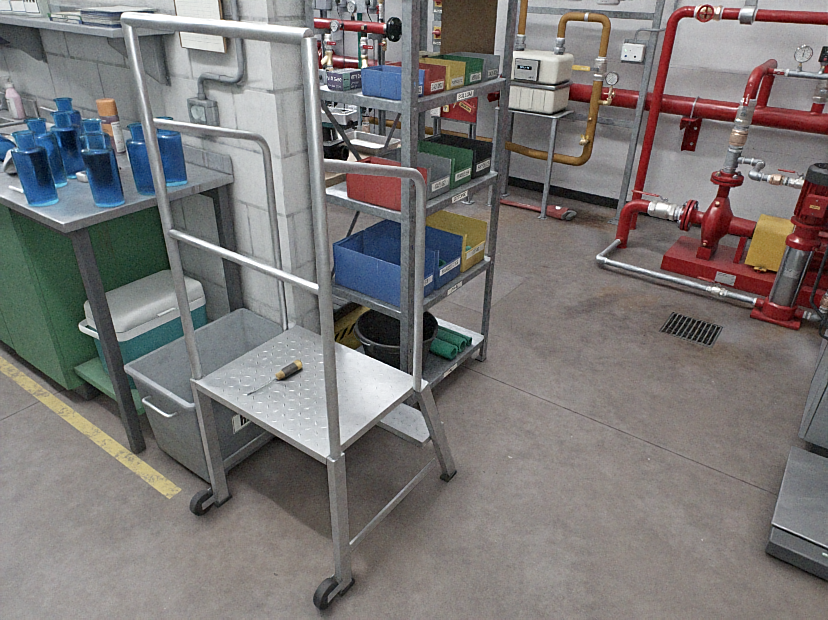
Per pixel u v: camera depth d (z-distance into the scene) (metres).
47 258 2.123
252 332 2.319
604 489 2.062
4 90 2.910
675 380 2.618
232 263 2.263
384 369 1.794
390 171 1.292
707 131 3.922
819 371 2.302
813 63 3.463
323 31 4.715
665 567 1.796
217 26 1.116
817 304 3.168
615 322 3.043
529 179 4.807
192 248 2.469
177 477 2.079
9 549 1.815
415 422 1.969
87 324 2.273
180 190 1.966
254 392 1.688
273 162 1.972
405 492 1.855
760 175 2.997
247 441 2.095
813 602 1.704
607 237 4.001
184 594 1.695
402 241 1.950
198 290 2.290
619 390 2.548
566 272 3.530
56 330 2.228
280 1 1.761
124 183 2.007
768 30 3.526
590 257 3.719
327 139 2.263
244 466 2.130
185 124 1.462
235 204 2.182
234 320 2.296
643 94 3.833
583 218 4.299
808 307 3.199
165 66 2.101
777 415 2.422
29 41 2.505
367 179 1.956
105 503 1.975
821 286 3.187
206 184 2.040
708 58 3.759
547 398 2.493
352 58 5.154
